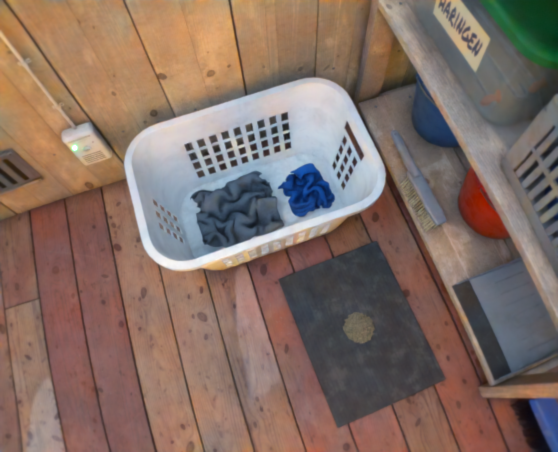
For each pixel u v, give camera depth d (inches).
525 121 30.90
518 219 28.05
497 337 38.91
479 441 39.18
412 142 47.17
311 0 35.97
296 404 41.26
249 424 40.72
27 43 30.07
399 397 40.97
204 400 41.67
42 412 41.43
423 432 39.82
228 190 48.45
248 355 43.12
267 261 46.73
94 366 43.17
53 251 48.06
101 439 40.45
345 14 38.66
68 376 42.83
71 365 43.25
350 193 45.96
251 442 40.16
